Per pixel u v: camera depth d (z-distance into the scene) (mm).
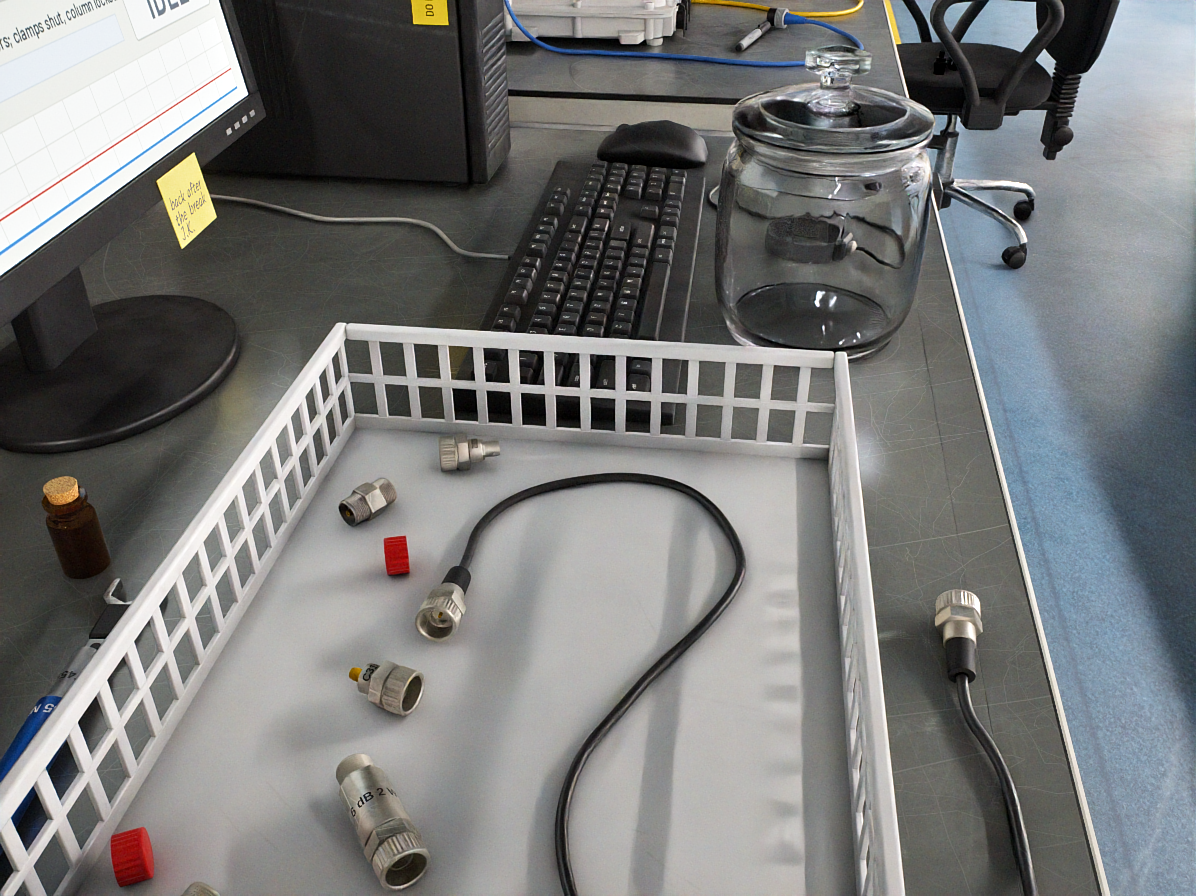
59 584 575
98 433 680
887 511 623
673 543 592
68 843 409
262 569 566
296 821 444
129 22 743
